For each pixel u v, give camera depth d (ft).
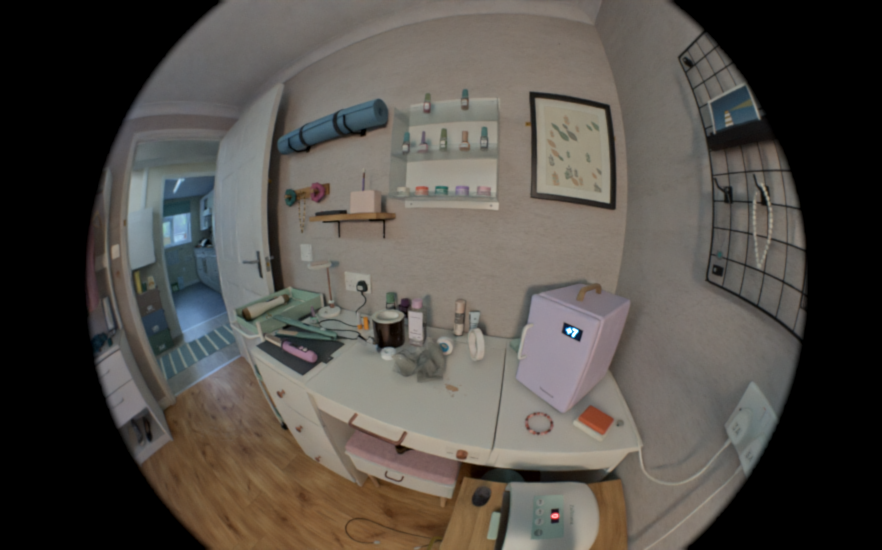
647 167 1.364
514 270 2.487
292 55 1.984
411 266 2.828
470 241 2.543
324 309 3.068
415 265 2.809
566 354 1.373
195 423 1.908
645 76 0.826
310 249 3.238
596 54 1.348
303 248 3.277
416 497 2.307
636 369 1.446
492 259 2.526
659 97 0.797
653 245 1.419
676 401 0.786
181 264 9.104
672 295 1.115
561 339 1.411
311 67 2.382
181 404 2.037
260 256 2.951
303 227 3.208
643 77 0.864
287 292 3.402
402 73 2.142
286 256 3.506
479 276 2.620
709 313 0.676
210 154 4.640
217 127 2.645
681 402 0.730
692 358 0.762
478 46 1.781
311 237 3.202
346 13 1.349
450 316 2.857
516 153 2.137
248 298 3.496
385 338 2.285
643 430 1.020
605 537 0.440
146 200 2.130
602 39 1.142
